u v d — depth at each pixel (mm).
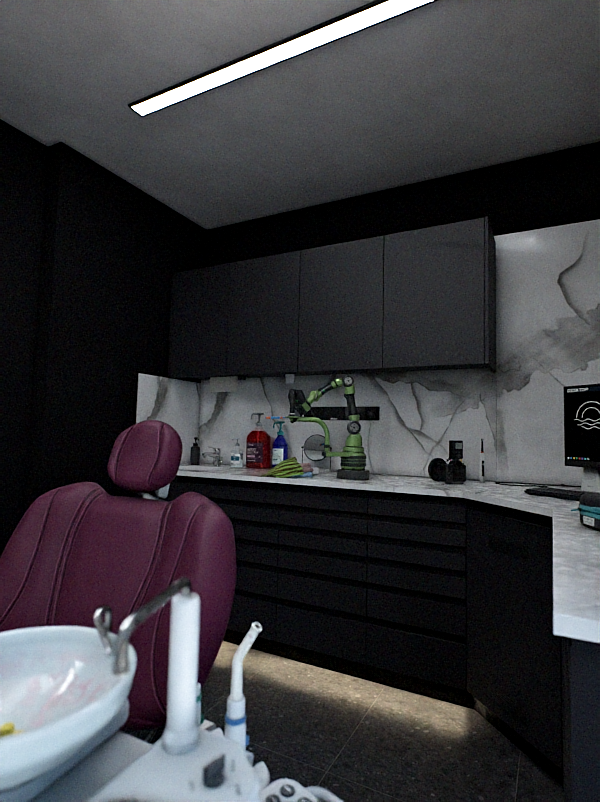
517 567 1798
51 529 1138
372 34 1867
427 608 2153
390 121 2381
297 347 2840
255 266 3025
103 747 510
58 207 2588
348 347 2687
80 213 2709
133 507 1081
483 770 1708
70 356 2642
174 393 3354
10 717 494
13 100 2291
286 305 2897
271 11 1776
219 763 410
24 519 1166
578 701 634
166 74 2101
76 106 2323
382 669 2286
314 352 2785
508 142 2528
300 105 2280
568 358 2486
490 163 2724
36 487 2489
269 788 604
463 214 2800
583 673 633
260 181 2976
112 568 1027
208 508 974
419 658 2153
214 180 2977
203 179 2968
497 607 1891
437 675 2112
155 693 844
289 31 1862
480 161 2707
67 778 464
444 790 1607
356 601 2308
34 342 2578
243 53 1975
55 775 453
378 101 2240
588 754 624
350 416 2604
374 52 1955
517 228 2657
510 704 1798
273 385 3309
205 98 2247
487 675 1930
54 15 1814
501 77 2074
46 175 2648
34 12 1803
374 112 2317
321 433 3112
